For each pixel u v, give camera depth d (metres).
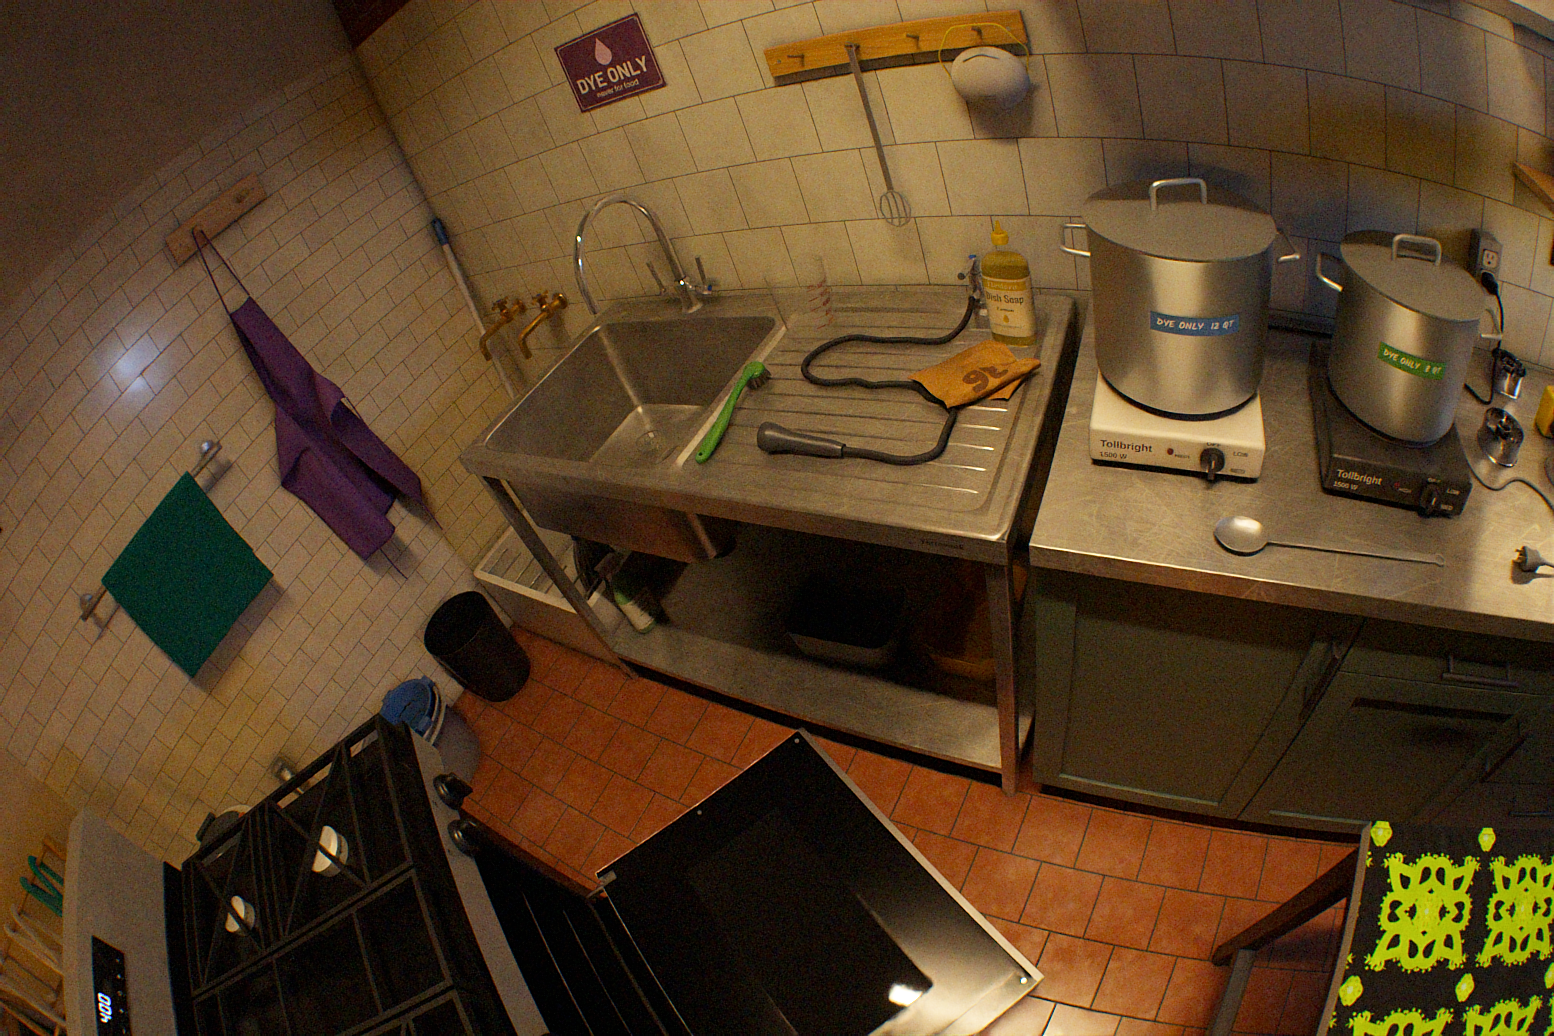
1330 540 0.646
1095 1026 0.968
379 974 0.573
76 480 1.032
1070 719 1.113
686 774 1.749
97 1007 0.344
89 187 0.897
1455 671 0.557
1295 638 0.715
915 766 1.572
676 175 1.409
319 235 1.559
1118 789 1.204
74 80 0.726
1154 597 0.799
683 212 1.480
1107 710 1.040
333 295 1.643
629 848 1.626
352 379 1.749
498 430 1.517
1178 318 0.682
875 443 1.062
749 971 1.073
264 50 1.213
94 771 1.042
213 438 1.390
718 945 1.128
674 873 1.269
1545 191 0.363
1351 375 0.637
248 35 1.149
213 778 1.394
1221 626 0.778
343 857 0.741
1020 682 1.470
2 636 0.817
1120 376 0.814
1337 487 0.667
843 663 1.660
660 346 1.694
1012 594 0.954
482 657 1.987
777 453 1.119
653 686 2.000
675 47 1.160
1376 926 0.394
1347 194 0.728
